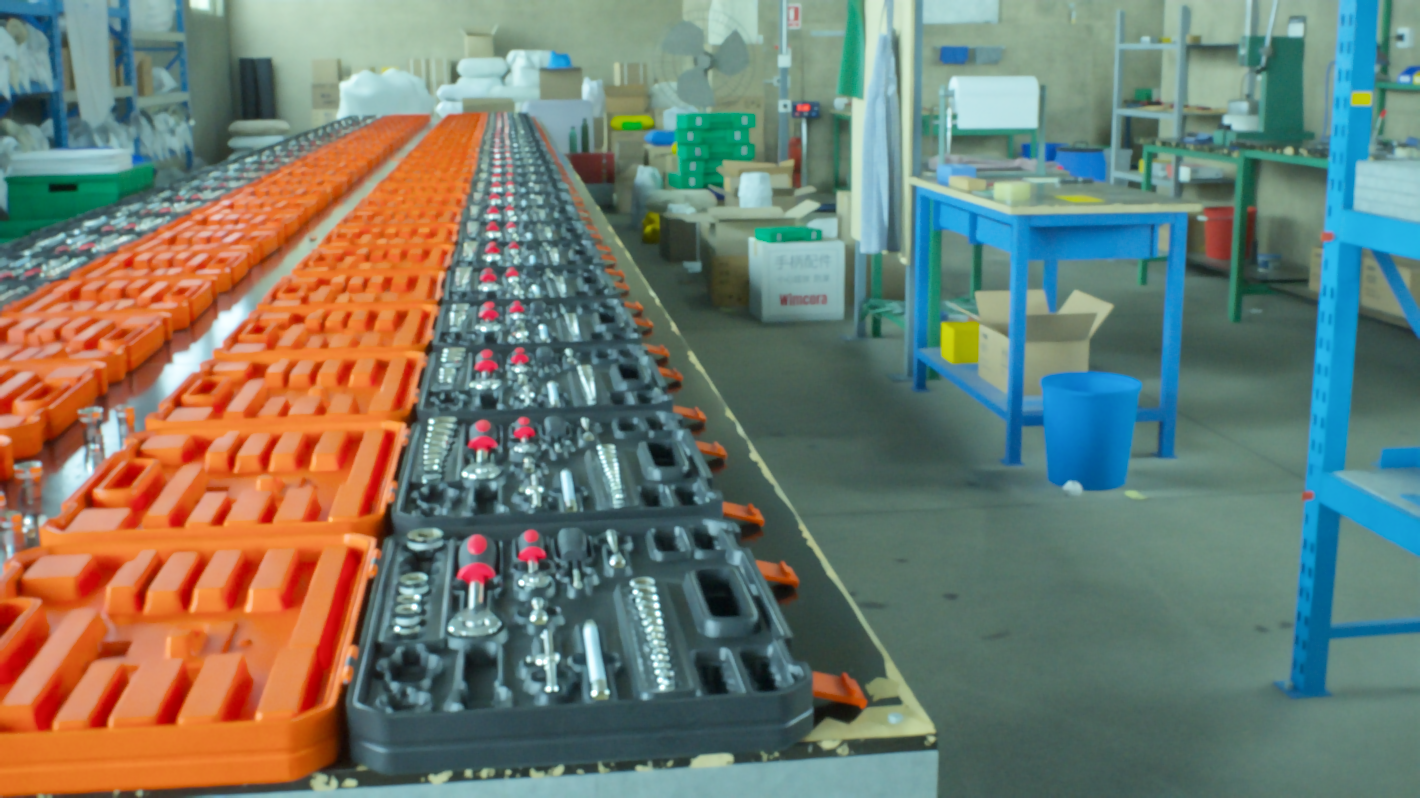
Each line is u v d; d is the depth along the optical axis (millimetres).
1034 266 9167
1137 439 5040
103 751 1034
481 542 1421
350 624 1233
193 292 3043
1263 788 2628
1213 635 3332
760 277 7301
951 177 5250
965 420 5325
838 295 7344
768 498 1735
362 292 3147
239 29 17639
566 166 7039
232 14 17593
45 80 7942
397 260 3613
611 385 2184
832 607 1390
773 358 6441
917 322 5747
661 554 1422
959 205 5152
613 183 14243
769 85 14884
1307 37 7763
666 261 9510
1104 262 9321
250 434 1902
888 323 7256
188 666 1205
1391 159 5779
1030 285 8415
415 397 2040
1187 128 9211
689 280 8697
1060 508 4284
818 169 12919
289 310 2807
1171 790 2629
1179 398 5634
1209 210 8049
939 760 2757
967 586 3663
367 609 1340
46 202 5640
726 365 6304
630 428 1952
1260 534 4030
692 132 11136
